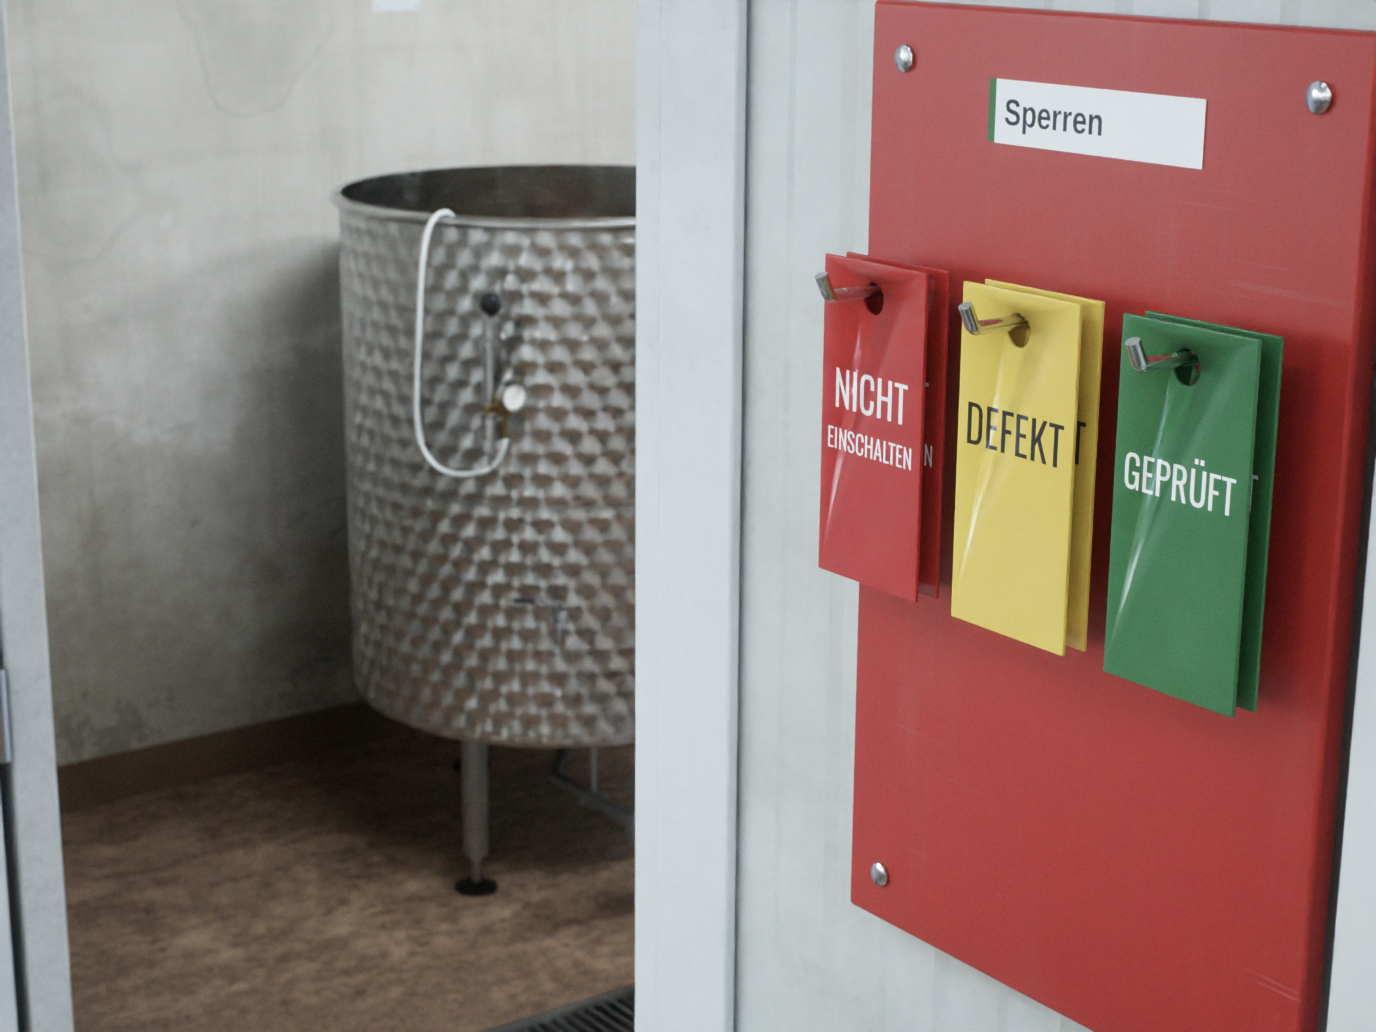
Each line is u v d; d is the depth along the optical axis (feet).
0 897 7.409
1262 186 2.435
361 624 14.591
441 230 13.339
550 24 16.497
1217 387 2.396
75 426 15.100
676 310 3.395
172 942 13.729
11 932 7.698
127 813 15.616
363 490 14.274
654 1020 3.748
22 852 7.428
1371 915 2.461
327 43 15.543
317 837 15.246
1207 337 2.397
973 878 2.971
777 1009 3.492
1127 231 2.596
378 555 14.229
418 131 16.076
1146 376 2.473
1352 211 2.348
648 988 3.748
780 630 3.353
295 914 14.111
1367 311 2.369
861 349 2.842
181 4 14.902
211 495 15.763
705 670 3.470
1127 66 2.560
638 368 3.512
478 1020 12.815
